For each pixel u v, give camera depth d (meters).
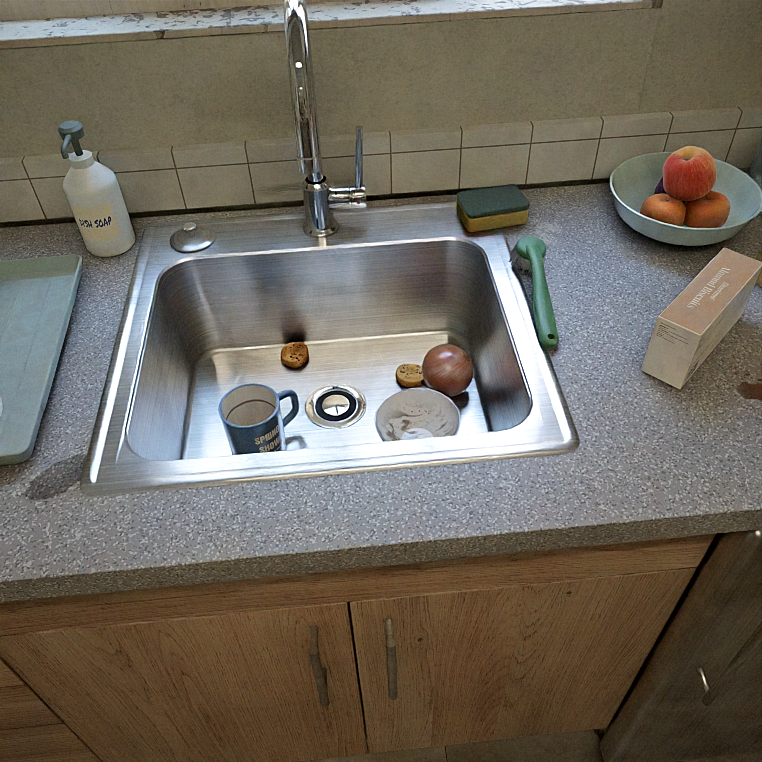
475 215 1.034
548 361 0.862
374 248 1.050
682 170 0.977
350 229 1.071
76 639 0.860
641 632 0.998
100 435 0.799
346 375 1.100
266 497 0.740
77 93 0.999
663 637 1.010
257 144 1.060
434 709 1.135
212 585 0.799
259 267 1.053
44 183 1.070
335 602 0.859
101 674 0.934
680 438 0.779
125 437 0.800
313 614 0.870
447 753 1.398
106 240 1.022
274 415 0.924
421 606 0.881
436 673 1.034
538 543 0.722
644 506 0.720
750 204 1.018
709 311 0.794
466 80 1.037
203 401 1.070
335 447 0.780
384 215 1.095
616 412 0.808
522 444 0.776
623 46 1.023
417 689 1.070
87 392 0.852
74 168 0.964
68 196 0.978
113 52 0.965
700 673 0.998
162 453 0.917
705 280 0.832
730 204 1.053
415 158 1.097
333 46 0.986
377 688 1.053
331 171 1.100
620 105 1.086
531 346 0.884
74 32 0.952
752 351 0.871
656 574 0.879
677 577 0.889
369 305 1.117
